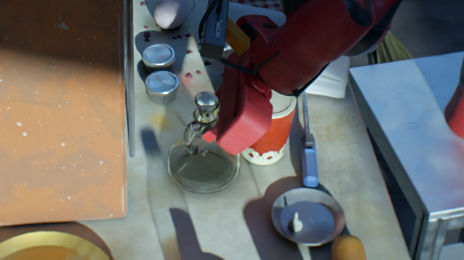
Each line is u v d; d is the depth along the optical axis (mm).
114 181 1524
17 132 1447
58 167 1495
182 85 1821
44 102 1420
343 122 1756
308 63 1470
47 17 1336
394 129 1933
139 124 1741
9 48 1359
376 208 1603
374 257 1527
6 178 1497
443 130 1933
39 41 1357
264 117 1489
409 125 1942
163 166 1665
